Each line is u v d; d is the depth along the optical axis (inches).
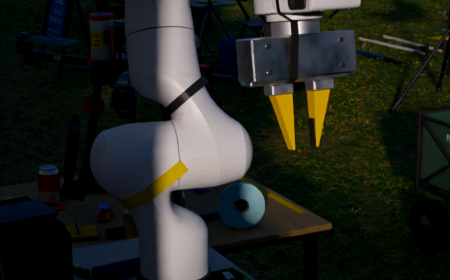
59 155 216.03
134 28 62.99
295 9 42.28
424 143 162.09
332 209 181.88
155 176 61.36
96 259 82.22
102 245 85.19
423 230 164.06
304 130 234.79
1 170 206.29
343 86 279.67
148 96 63.69
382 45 340.24
